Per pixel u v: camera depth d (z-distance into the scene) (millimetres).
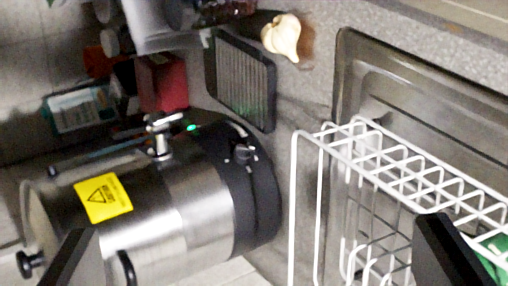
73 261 173
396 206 926
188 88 1372
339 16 905
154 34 1034
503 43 729
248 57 1099
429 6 958
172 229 1050
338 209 1036
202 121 1361
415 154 859
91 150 1756
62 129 1607
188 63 1338
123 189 1039
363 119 890
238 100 1172
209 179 1093
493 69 717
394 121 879
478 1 974
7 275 1339
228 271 1341
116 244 1005
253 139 1158
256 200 1124
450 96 776
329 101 979
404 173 892
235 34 1151
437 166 788
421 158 813
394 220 938
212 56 1244
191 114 1396
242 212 1112
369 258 974
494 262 635
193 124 1402
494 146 751
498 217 776
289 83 1054
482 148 766
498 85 717
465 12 935
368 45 867
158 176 1068
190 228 1066
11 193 1588
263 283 1310
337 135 981
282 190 1169
